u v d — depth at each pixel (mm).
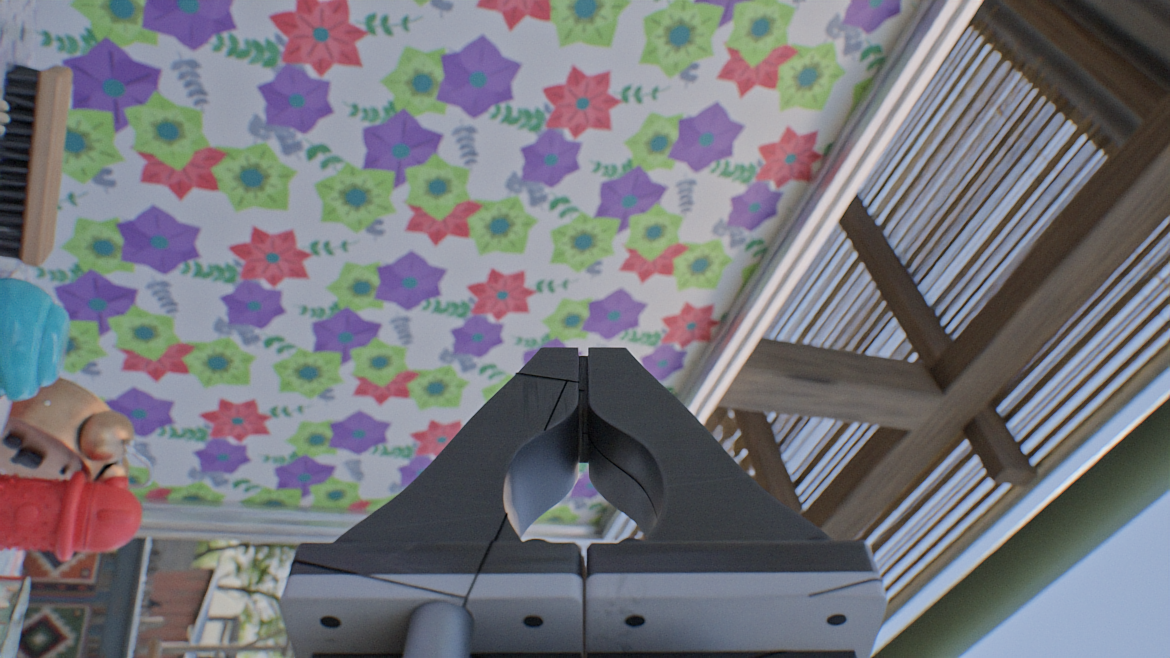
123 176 903
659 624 128
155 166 903
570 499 1442
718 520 148
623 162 1025
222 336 1067
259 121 896
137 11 800
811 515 1987
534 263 1096
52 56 810
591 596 125
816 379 1558
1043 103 1877
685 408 174
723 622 128
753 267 1182
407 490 154
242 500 1272
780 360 1553
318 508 1315
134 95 850
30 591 3822
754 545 132
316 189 962
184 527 1224
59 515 744
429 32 872
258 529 1261
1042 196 1837
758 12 935
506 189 1015
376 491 1323
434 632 120
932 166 2159
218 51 840
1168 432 1523
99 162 887
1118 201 1421
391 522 148
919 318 1998
